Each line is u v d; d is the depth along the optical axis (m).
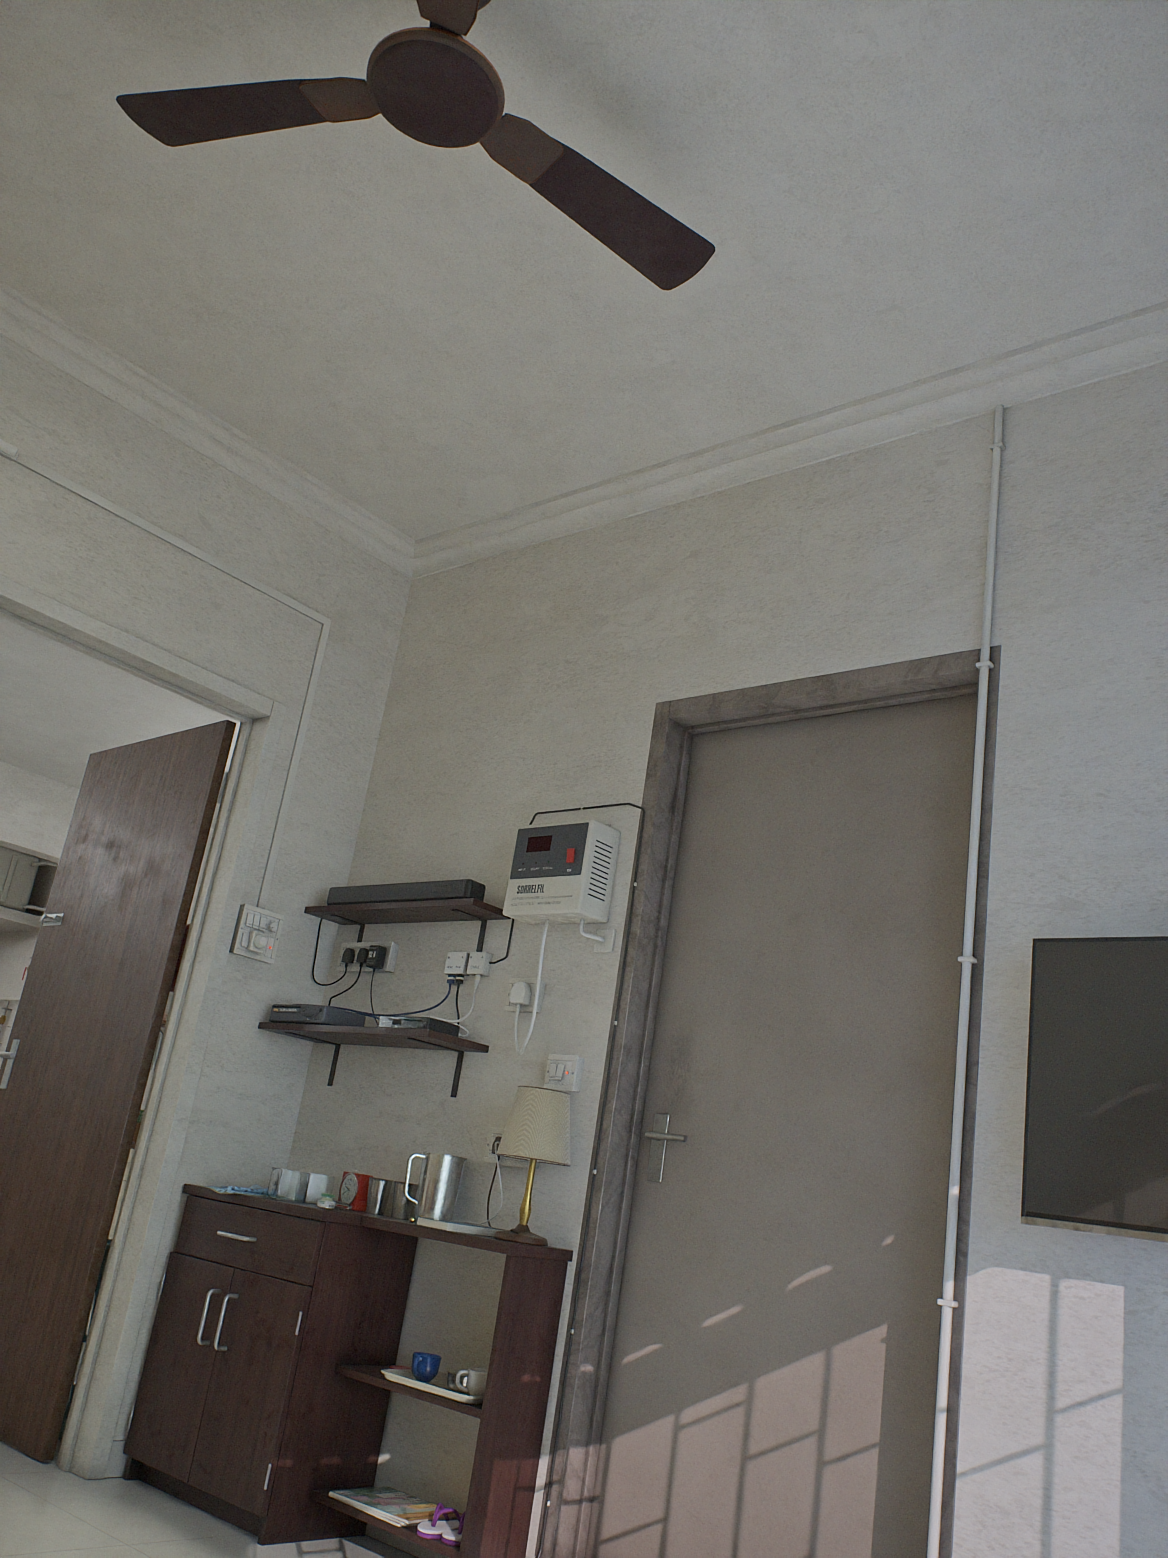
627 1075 3.132
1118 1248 2.274
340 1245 3.148
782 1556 2.575
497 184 2.720
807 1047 2.919
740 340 3.080
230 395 3.630
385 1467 3.170
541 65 2.418
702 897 3.252
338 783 4.054
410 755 4.052
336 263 3.034
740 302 2.954
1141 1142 2.213
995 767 2.737
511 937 3.498
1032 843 2.627
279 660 3.929
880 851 2.966
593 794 3.478
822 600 3.191
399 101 2.081
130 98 2.236
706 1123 3.024
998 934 2.609
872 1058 2.807
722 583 3.430
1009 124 2.388
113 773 4.345
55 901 4.321
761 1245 2.829
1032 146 2.427
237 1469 3.013
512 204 2.769
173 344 3.439
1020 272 2.736
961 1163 2.501
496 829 3.681
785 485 3.401
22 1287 3.647
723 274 2.876
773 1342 2.737
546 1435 2.903
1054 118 2.361
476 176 2.708
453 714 3.982
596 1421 2.919
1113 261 2.668
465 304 3.105
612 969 3.231
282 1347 3.052
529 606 3.918
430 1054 3.549
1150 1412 2.159
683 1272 2.932
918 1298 2.571
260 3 2.381
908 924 2.858
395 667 4.262
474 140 2.150
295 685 3.965
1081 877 2.538
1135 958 2.321
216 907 3.704
